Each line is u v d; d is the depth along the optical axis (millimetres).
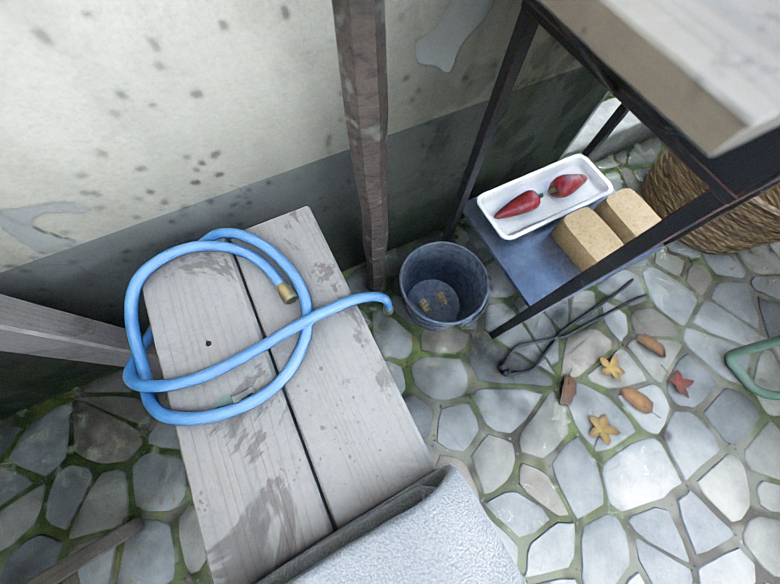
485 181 862
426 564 273
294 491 346
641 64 152
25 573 661
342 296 431
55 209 388
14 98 286
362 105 320
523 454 777
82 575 661
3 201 354
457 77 502
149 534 691
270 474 351
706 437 802
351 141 377
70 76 290
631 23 149
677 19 150
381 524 308
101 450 747
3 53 259
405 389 824
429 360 849
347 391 386
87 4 257
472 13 419
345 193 625
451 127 600
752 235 858
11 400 712
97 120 329
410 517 290
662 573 695
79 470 728
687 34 146
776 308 939
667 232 328
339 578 277
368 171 415
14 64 268
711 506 749
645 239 352
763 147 237
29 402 756
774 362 879
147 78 318
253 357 387
